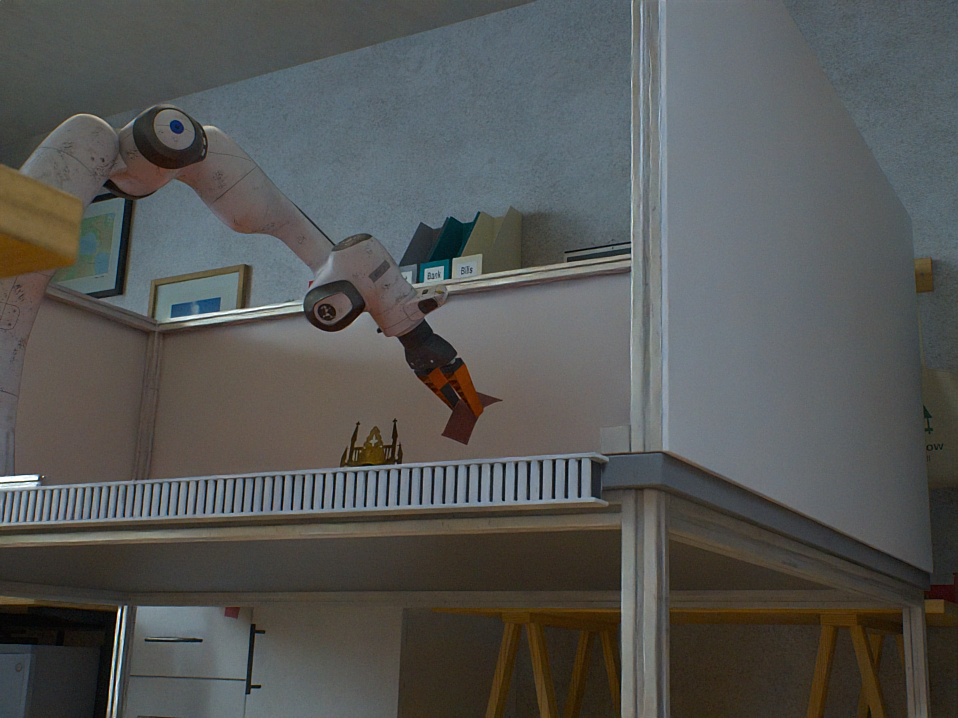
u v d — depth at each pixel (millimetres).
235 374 3073
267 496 1243
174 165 1931
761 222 1418
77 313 3009
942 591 2719
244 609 3030
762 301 1389
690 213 1197
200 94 4397
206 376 3118
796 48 1656
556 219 3518
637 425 1101
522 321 2711
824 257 1679
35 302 1751
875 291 1969
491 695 2705
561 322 2663
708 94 1287
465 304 2794
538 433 2624
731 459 1234
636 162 1167
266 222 2077
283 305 3013
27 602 3067
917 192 3014
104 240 4450
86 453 2991
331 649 2874
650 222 1145
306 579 2376
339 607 2891
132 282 4338
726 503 1226
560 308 2673
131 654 2997
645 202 1160
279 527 1276
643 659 1058
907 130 3064
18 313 1733
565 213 3507
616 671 2982
